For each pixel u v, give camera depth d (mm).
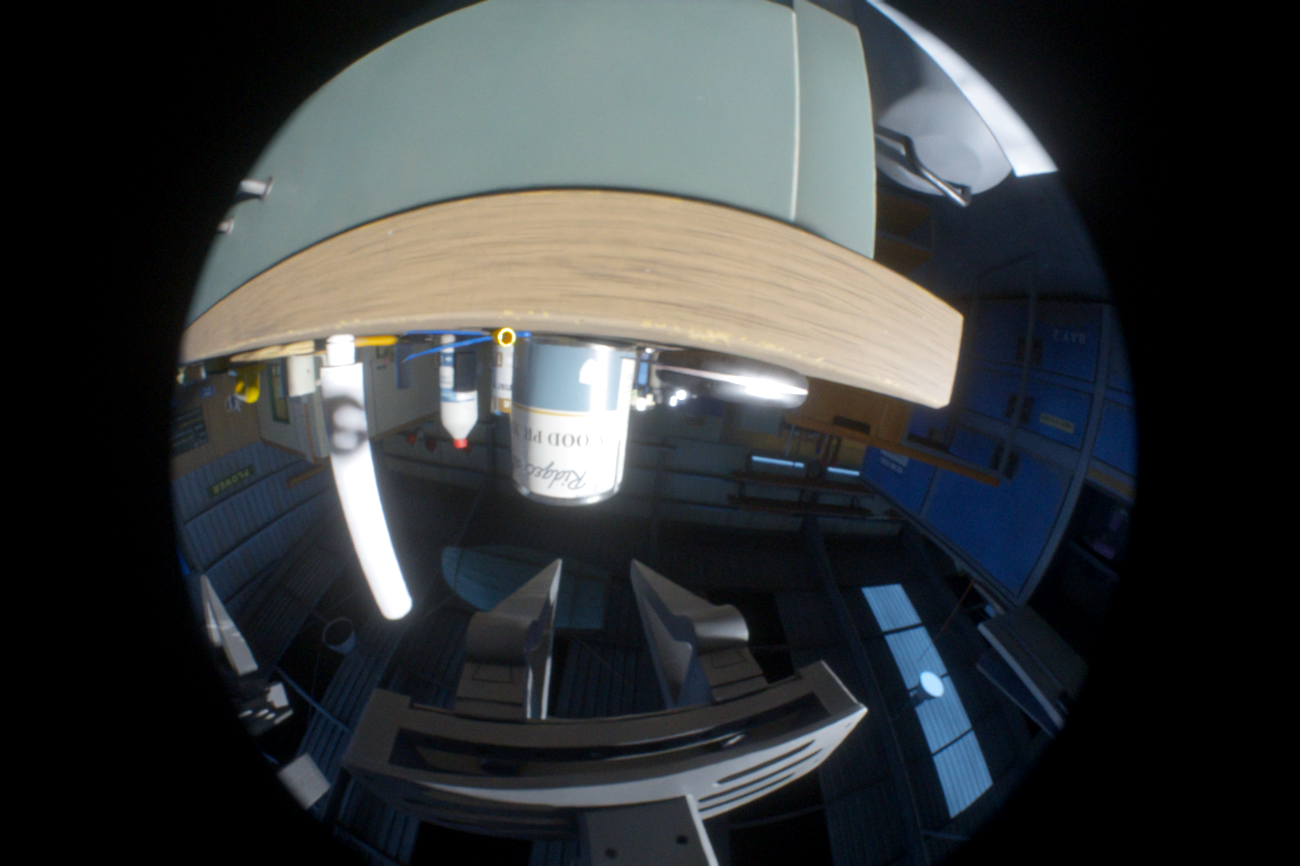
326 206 61
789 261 69
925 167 186
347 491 183
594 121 64
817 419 984
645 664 3796
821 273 70
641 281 72
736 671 78
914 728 2777
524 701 61
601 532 6570
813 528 6565
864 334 75
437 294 71
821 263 69
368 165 59
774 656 4408
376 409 3730
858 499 6894
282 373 377
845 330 75
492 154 66
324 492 4359
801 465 5819
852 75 57
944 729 2538
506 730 51
